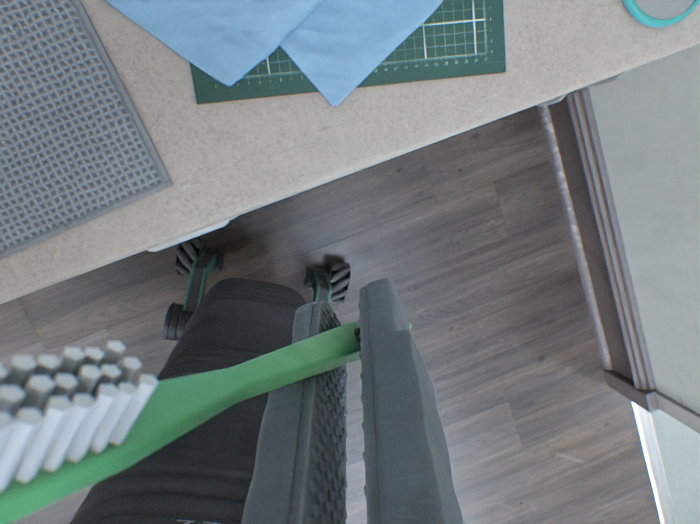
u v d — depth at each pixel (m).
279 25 0.400
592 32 0.457
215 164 0.440
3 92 0.404
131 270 1.307
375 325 0.138
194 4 0.404
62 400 0.052
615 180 1.208
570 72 0.462
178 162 0.435
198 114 0.429
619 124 1.121
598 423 1.589
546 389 1.539
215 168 0.440
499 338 1.482
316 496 0.106
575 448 1.598
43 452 0.052
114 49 0.411
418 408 0.107
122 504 0.497
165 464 0.569
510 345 1.492
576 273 1.469
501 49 0.446
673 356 1.249
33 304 1.294
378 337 0.133
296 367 0.115
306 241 1.349
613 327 1.436
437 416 0.125
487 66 0.448
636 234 1.209
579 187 1.334
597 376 1.552
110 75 0.412
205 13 0.405
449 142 1.341
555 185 1.404
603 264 1.363
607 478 1.638
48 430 0.051
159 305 1.335
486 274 1.434
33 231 0.429
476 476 1.573
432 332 1.451
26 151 0.416
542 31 0.451
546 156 1.383
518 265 1.441
